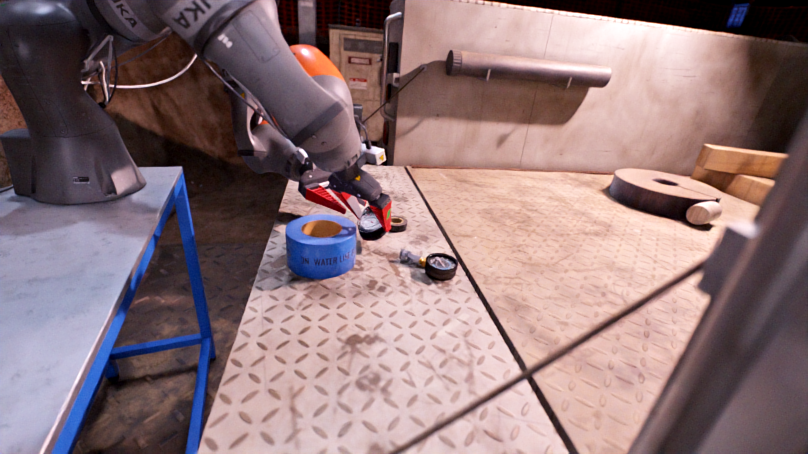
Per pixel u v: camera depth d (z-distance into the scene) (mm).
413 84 1346
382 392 485
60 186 883
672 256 937
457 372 528
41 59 774
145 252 773
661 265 886
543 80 1354
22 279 626
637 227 1095
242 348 533
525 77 1333
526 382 523
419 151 1462
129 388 1403
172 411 1333
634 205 1250
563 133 1543
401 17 1281
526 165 1576
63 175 881
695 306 738
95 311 572
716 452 227
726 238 201
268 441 413
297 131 545
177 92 3609
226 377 485
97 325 546
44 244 729
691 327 674
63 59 803
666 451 195
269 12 478
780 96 1660
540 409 483
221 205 2997
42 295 595
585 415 481
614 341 619
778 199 146
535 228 1021
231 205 3014
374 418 450
